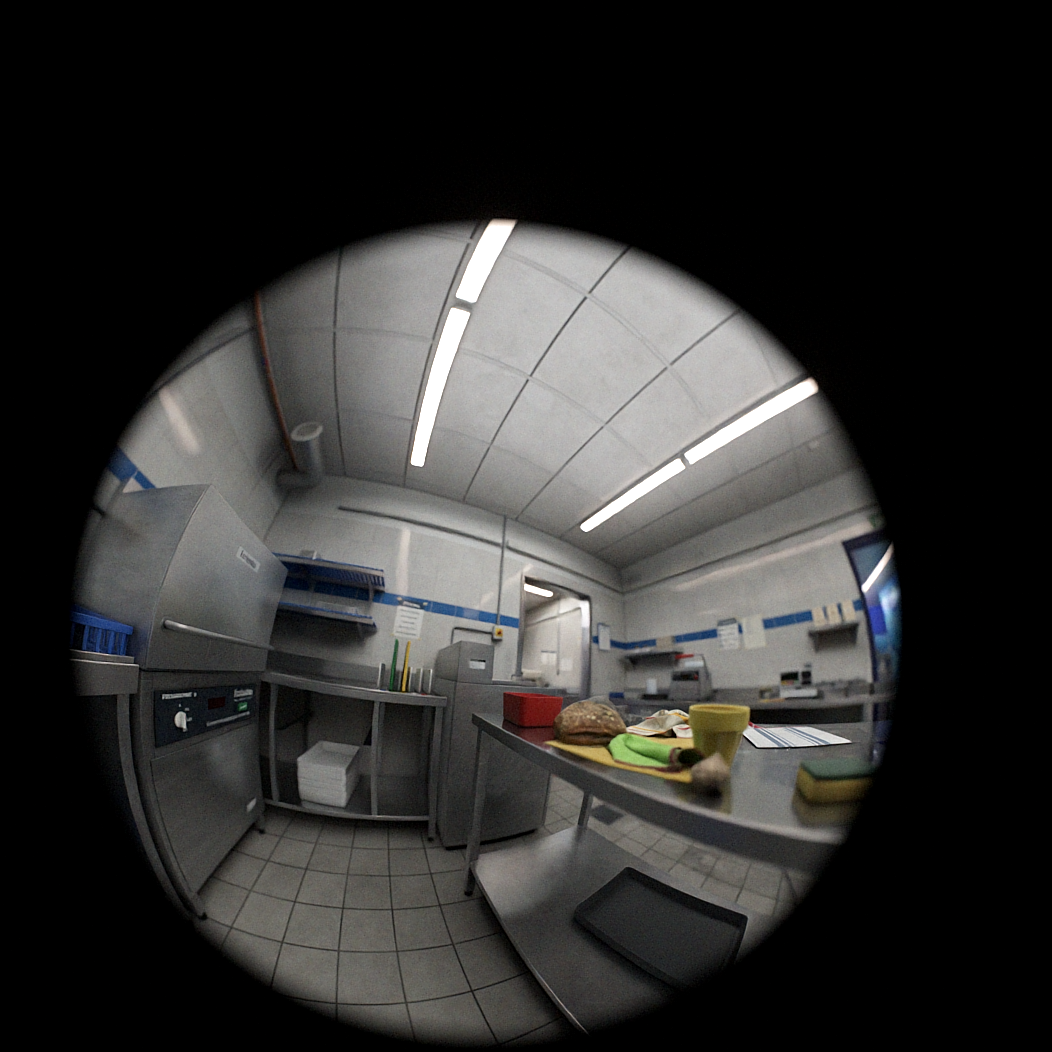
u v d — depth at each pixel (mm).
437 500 1874
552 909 363
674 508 1487
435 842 929
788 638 819
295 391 633
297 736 1168
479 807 669
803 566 658
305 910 271
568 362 624
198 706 333
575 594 2370
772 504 831
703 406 543
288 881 359
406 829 1001
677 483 1217
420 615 1668
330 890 416
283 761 1056
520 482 1658
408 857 766
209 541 320
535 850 685
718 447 742
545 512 1998
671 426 791
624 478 1373
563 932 266
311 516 1401
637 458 1148
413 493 1791
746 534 1159
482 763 703
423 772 1428
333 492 1493
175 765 191
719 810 107
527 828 1048
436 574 1767
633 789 203
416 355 625
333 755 1122
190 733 280
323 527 1439
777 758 142
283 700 1170
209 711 382
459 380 810
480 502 1960
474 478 1658
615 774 252
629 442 1042
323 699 1298
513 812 1035
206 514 275
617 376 621
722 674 1392
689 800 144
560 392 827
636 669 2383
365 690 947
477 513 2019
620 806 209
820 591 528
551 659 4058
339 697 1347
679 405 626
